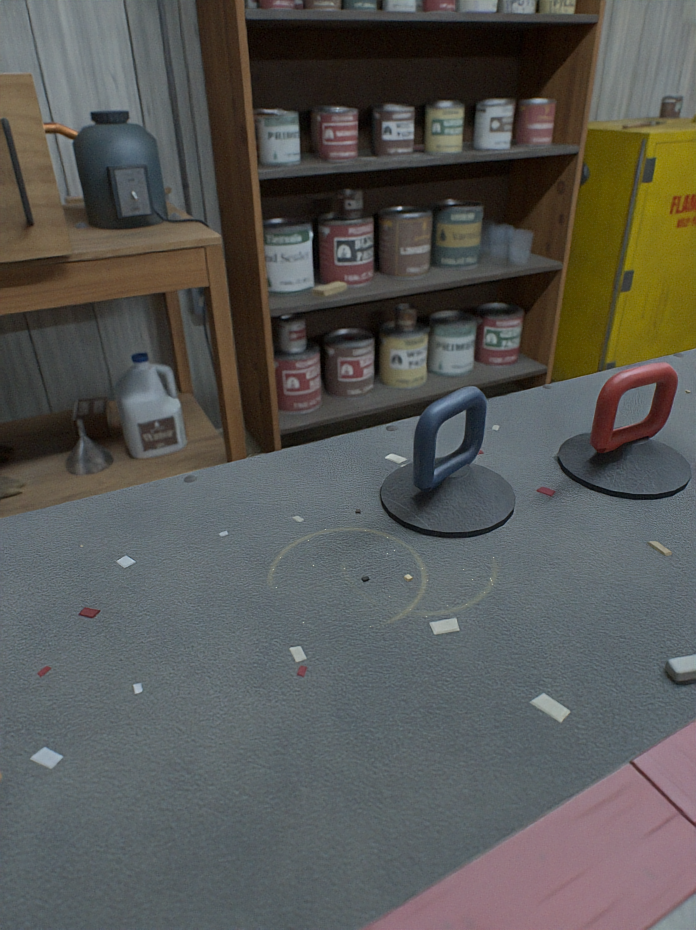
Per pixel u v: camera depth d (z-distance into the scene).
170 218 1.564
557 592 0.323
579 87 2.013
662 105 2.436
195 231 1.435
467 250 2.170
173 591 0.329
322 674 0.282
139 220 1.469
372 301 2.373
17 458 1.771
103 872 0.213
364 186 2.164
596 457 0.411
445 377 2.379
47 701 0.272
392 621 0.308
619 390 0.382
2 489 1.606
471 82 2.163
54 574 0.342
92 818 0.229
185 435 1.801
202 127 1.899
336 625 0.306
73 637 0.303
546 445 0.449
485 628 0.303
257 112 1.817
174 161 1.907
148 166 1.442
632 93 2.489
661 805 0.192
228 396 1.572
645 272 2.221
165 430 1.739
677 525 0.368
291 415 2.138
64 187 1.817
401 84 2.066
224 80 1.681
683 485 0.396
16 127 1.129
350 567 0.342
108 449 1.805
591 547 0.353
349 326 2.378
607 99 2.449
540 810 0.228
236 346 2.209
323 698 0.271
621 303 2.238
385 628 0.304
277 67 1.890
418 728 0.258
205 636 0.302
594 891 0.173
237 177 1.773
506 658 0.287
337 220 1.996
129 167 1.381
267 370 1.952
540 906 0.170
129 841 0.222
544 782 0.237
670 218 2.159
